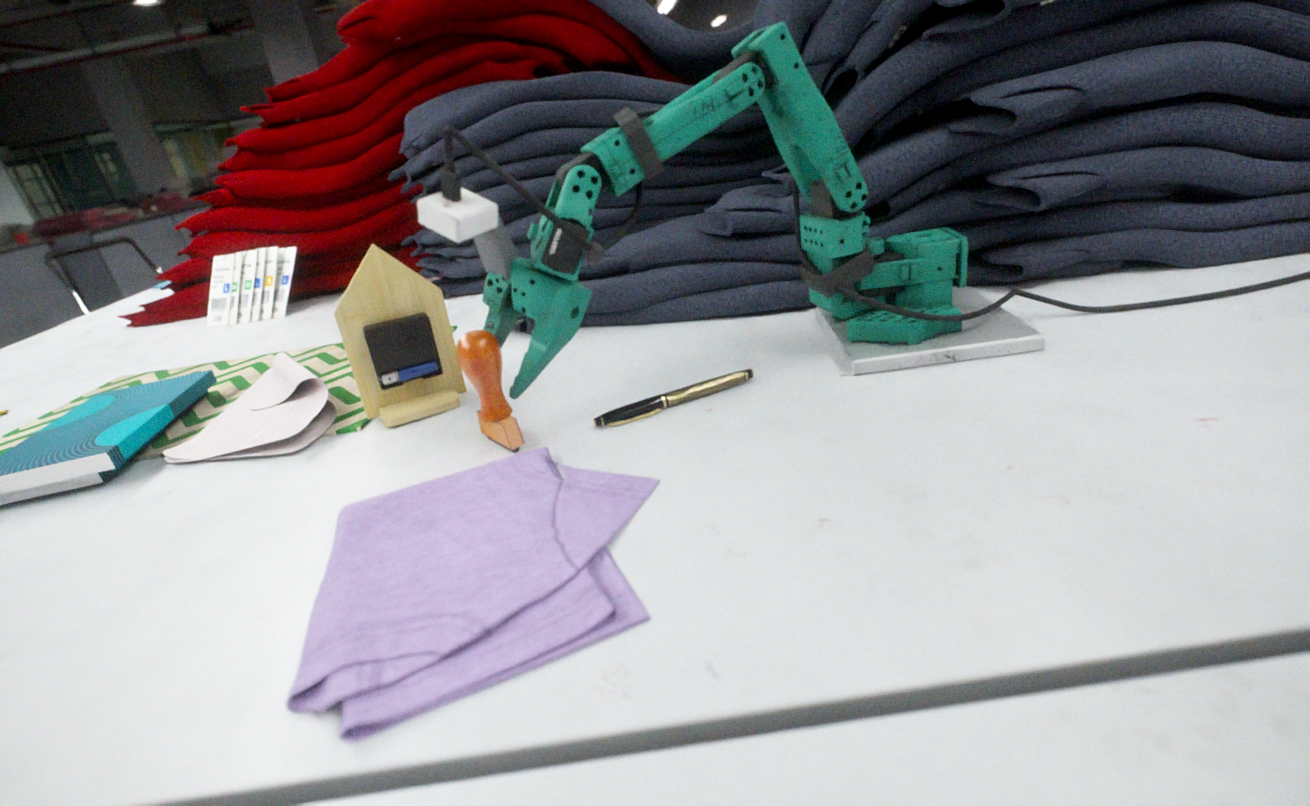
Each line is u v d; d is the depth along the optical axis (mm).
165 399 652
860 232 500
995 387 454
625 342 673
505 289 459
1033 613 274
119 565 440
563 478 436
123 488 556
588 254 432
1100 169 565
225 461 571
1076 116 581
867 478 382
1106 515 319
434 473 482
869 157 640
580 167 428
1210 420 375
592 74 884
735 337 631
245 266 1104
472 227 397
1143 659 250
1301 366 410
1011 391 445
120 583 419
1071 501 333
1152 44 561
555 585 332
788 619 294
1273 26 538
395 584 353
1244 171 561
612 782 238
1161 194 588
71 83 15039
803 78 447
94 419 633
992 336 500
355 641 312
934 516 341
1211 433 364
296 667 321
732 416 482
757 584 318
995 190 613
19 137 15465
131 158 15604
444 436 539
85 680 339
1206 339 464
